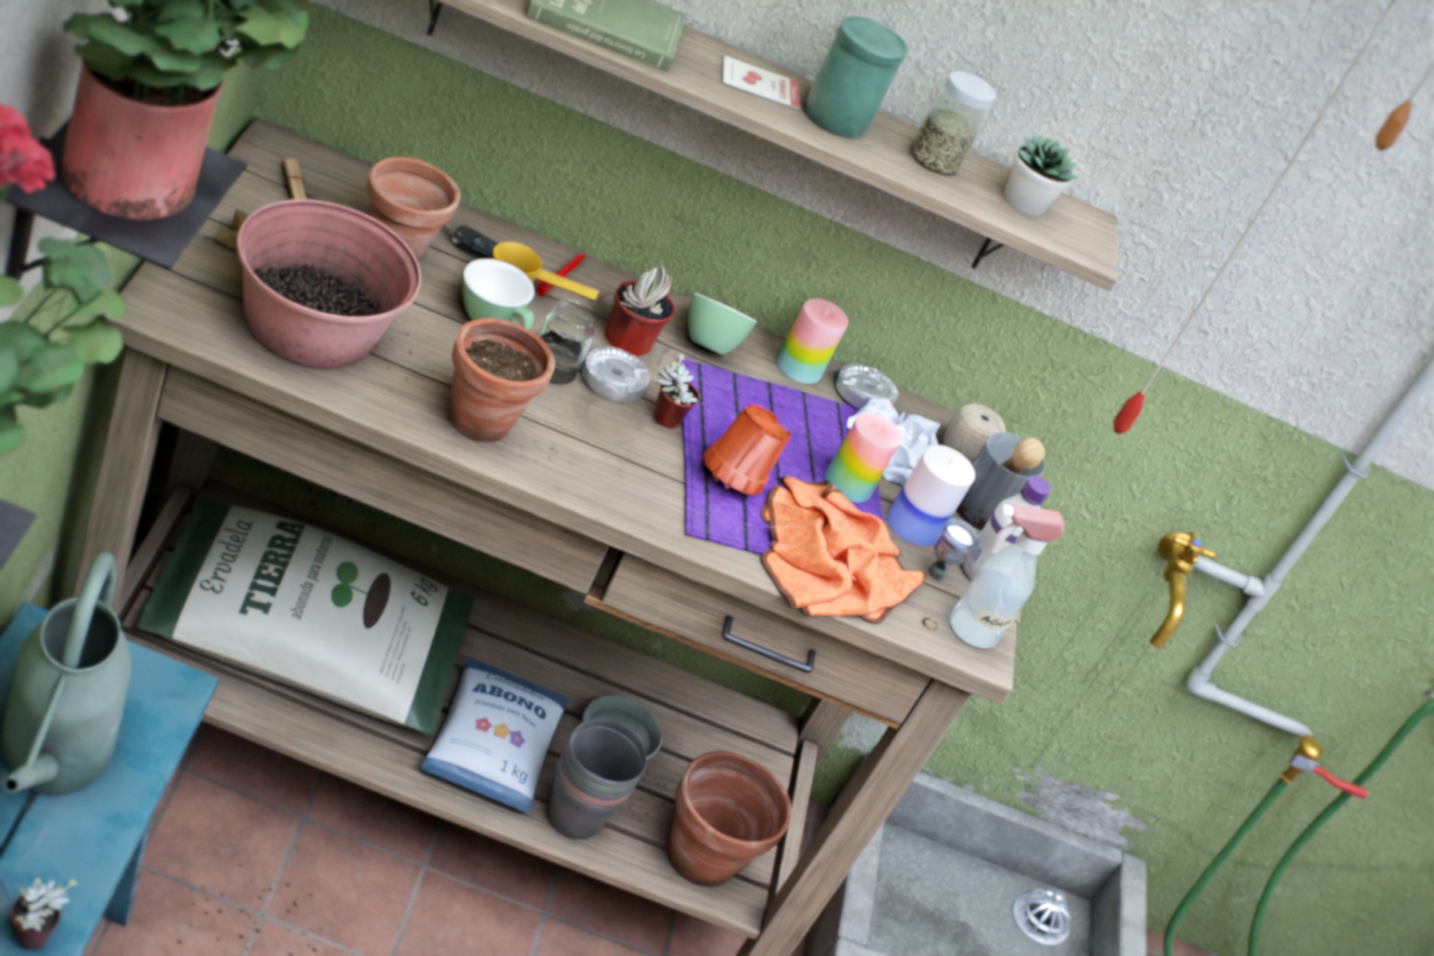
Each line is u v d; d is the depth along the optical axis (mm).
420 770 2836
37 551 2527
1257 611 2967
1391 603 2945
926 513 2549
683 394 2532
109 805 2321
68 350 1381
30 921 2103
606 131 2679
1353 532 2877
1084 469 2890
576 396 2543
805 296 2789
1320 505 2858
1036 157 2464
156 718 2443
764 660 2513
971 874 3331
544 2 2410
